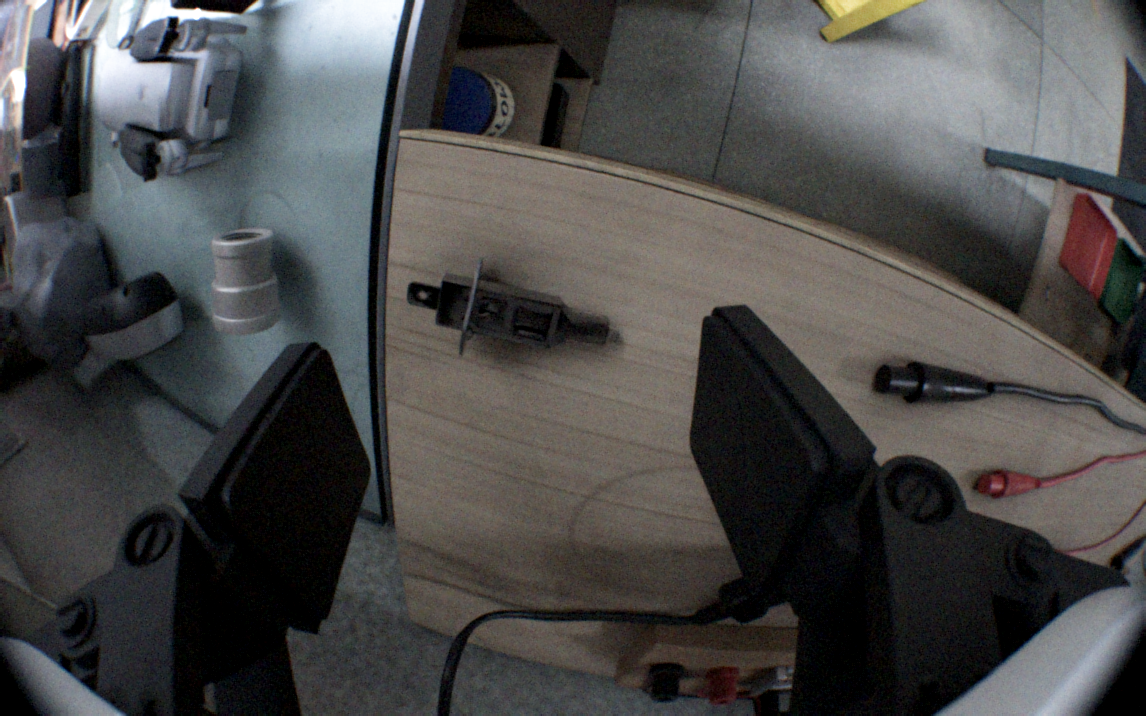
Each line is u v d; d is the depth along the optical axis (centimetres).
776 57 74.4
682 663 15.7
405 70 15.8
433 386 13.4
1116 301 42.9
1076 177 36.7
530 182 10.4
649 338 11.5
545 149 10.9
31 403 18.9
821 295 10.1
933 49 62.1
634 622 16.3
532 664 20.6
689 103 82.5
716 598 15.5
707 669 15.8
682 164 88.0
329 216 19.7
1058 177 42.3
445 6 16.2
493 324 11.1
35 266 16.0
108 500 18.0
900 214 80.7
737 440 6.0
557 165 10.2
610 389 12.3
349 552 24.7
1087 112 47.0
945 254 80.8
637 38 78.8
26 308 15.5
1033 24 45.2
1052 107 53.3
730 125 82.6
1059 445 9.7
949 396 9.3
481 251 11.4
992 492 10.2
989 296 80.7
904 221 81.0
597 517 14.4
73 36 13.5
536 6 33.3
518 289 10.7
